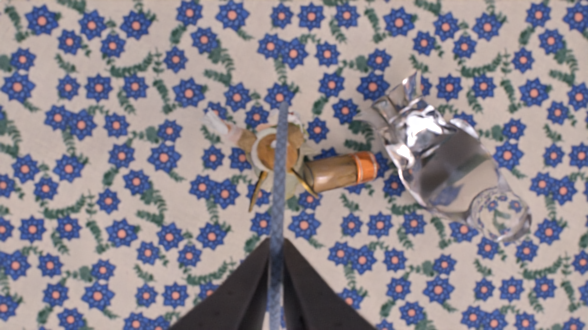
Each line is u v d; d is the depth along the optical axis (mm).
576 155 281
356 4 269
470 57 274
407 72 273
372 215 278
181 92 269
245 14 267
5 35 263
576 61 277
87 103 267
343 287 280
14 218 270
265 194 275
